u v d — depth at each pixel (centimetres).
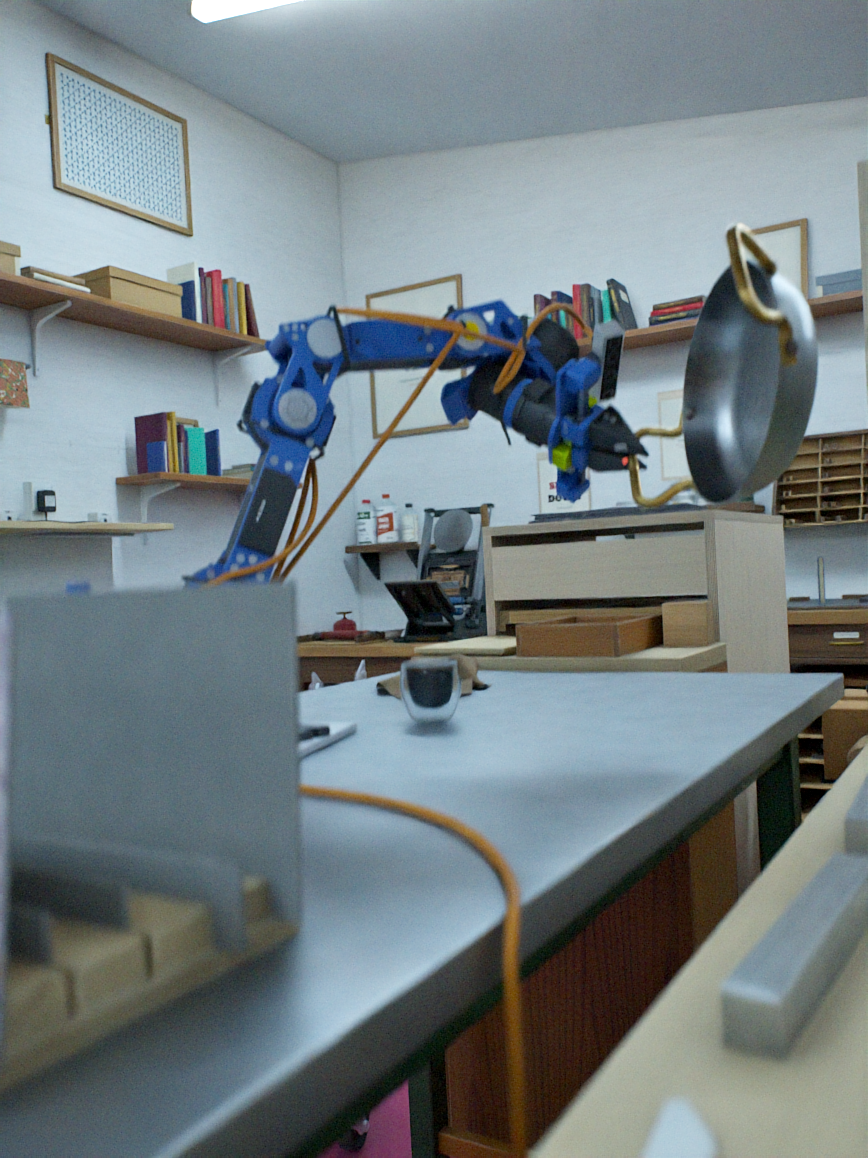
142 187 359.0
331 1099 35.2
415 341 99.6
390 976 40.3
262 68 363.6
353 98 385.0
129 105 355.2
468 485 434.5
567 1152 32.7
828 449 354.0
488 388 104.6
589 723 100.9
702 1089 36.1
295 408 94.7
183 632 47.2
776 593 203.9
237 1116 31.1
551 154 408.5
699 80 344.7
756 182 367.1
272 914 44.1
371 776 80.2
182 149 377.0
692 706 108.8
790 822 122.8
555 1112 156.1
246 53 351.8
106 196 344.7
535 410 101.7
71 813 51.1
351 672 396.6
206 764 46.3
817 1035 39.7
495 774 78.5
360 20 320.1
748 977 39.6
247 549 94.3
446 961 42.2
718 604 166.5
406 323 93.4
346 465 461.4
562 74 348.5
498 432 426.0
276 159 426.0
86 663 50.7
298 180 438.5
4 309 309.6
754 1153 32.1
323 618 442.3
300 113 405.1
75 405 331.4
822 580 307.5
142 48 354.5
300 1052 34.3
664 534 390.2
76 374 332.2
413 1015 39.9
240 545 94.1
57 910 40.6
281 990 39.5
